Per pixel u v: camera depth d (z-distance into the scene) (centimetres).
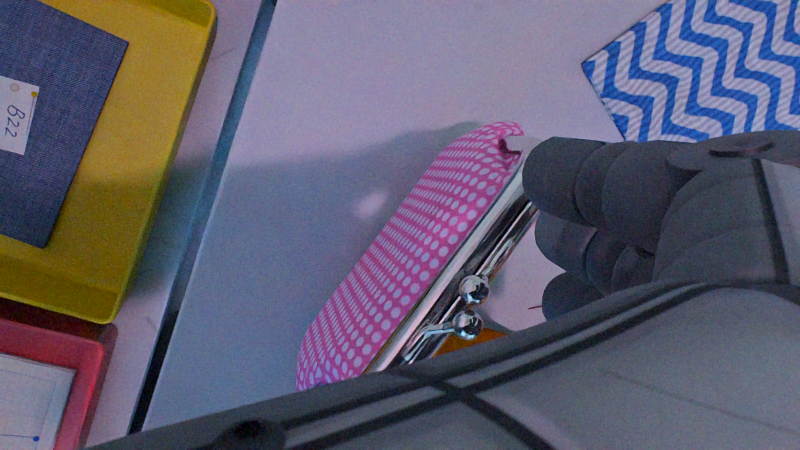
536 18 20.7
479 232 13.1
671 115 21.7
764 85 22.4
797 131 6.1
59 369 42.6
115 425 44.7
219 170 114.8
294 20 19.0
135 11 41.3
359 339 14.1
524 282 21.8
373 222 20.4
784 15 22.2
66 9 40.4
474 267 13.0
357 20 19.4
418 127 20.3
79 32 40.2
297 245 19.9
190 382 19.8
